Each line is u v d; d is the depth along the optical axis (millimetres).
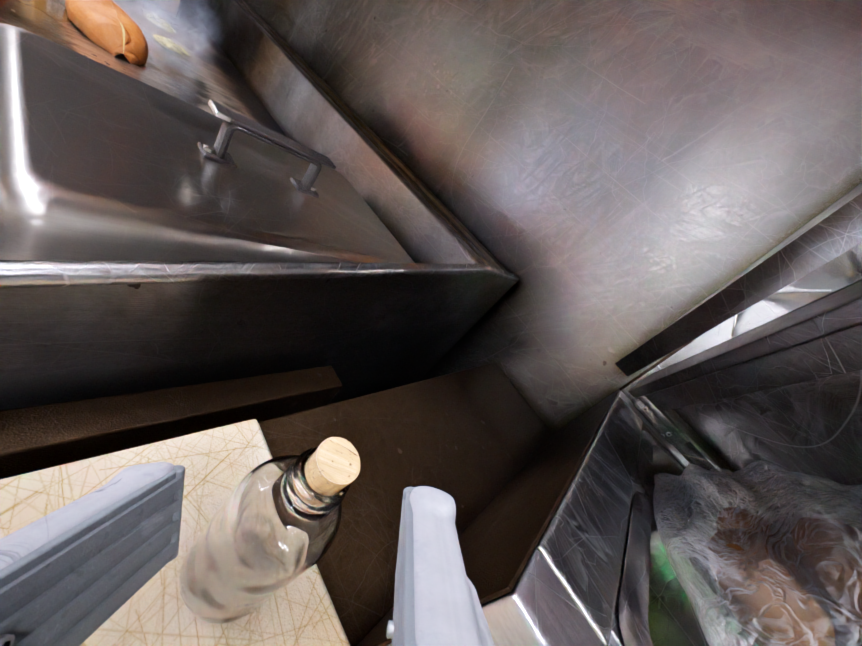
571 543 148
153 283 176
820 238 200
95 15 443
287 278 229
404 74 664
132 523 71
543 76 504
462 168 587
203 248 229
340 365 381
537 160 510
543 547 135
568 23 482
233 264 202
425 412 337
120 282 165
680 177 404
